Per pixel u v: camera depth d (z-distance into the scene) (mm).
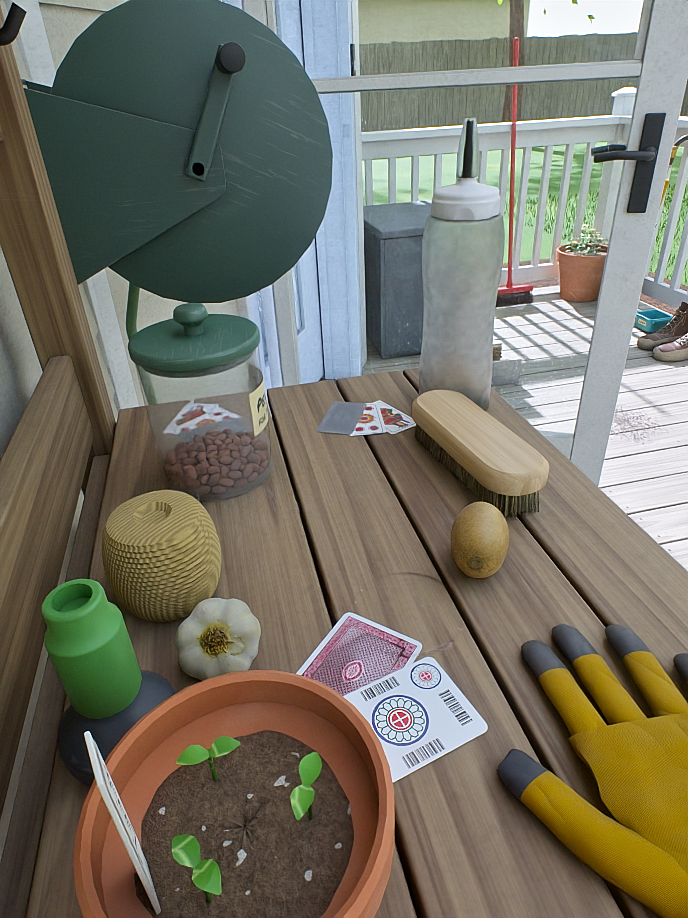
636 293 1333
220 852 206
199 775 227
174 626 393
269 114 703
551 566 424
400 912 252
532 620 383
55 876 270
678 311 2838
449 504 491
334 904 190
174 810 216
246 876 199
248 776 226
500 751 310
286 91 695
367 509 491
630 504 1846
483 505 410
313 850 202
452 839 275
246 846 205
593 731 301
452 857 269
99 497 562
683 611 384
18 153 481
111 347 1090
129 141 675
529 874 262
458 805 288
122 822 166
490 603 397
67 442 510
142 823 214
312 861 199
